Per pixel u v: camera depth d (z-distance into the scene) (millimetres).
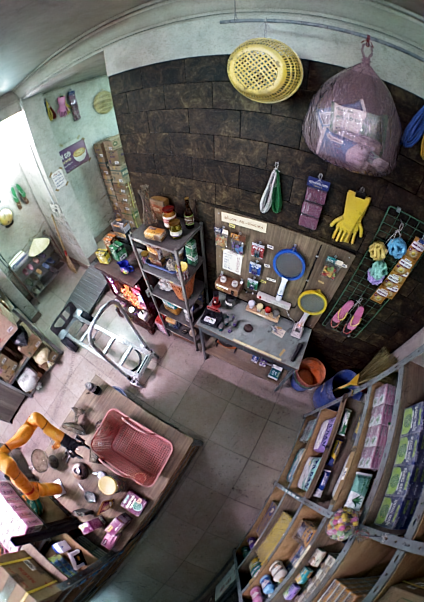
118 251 2109
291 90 536
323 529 623
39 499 839
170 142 1152
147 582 972
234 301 1921
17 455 1682
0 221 2110
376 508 463
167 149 1202
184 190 1405
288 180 1037
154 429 1240
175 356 2564
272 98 574
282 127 833
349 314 1496
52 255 3230
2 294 2030
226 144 1031
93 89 1973
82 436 1178
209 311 1900
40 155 1750
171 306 2141
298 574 469
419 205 728
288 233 1262
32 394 2197
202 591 936
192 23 508
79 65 867
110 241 2119
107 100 2243
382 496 488
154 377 2416
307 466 1377
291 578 460
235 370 2453
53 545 510
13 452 1691
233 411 2188
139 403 2239
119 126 1174
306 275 1427
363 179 821
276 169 989
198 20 488
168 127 1073
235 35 526
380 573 236
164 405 2233
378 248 935
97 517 812
